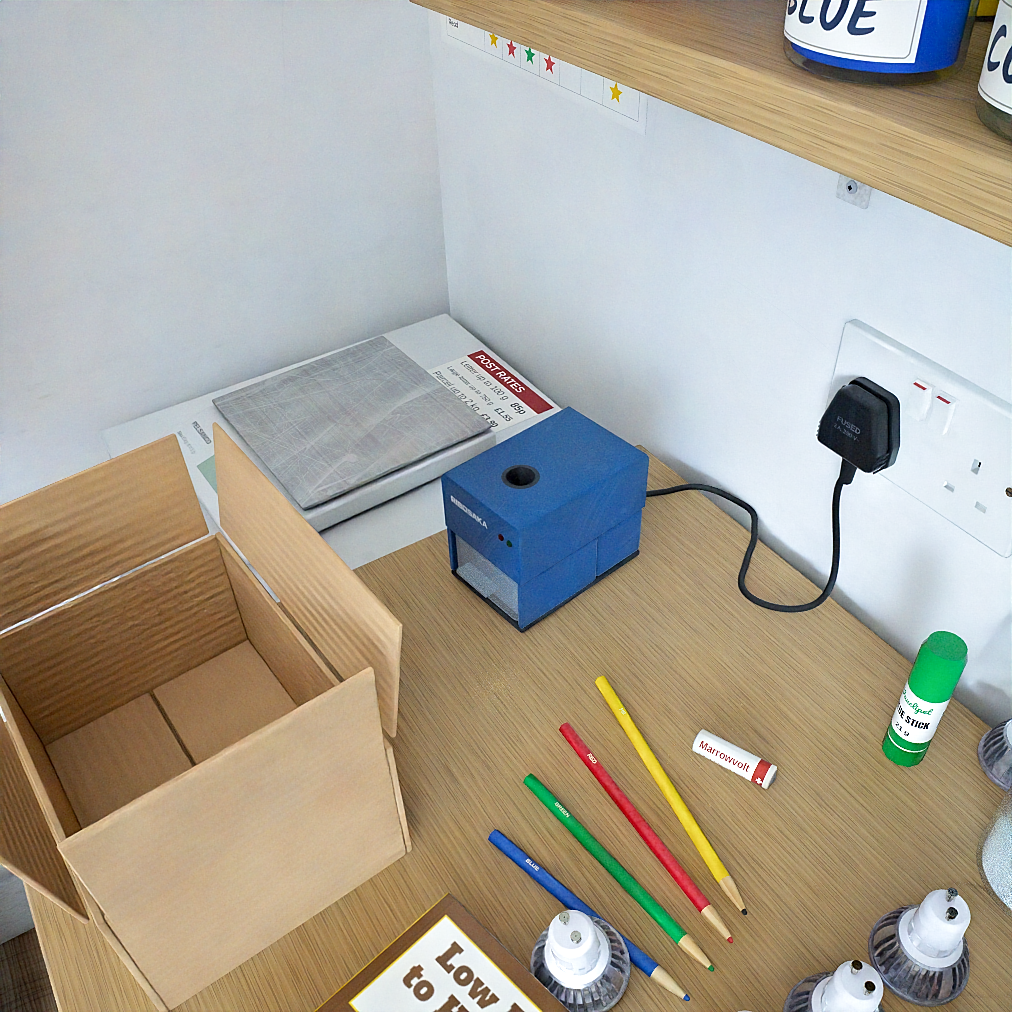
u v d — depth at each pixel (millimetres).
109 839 355
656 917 484
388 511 786
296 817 438
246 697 599
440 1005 435
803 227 577
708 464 757
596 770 550
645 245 719
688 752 566
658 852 511
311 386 873
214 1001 462
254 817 410
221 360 945
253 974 472
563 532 606
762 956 471
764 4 378
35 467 898
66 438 899
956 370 520
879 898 492
